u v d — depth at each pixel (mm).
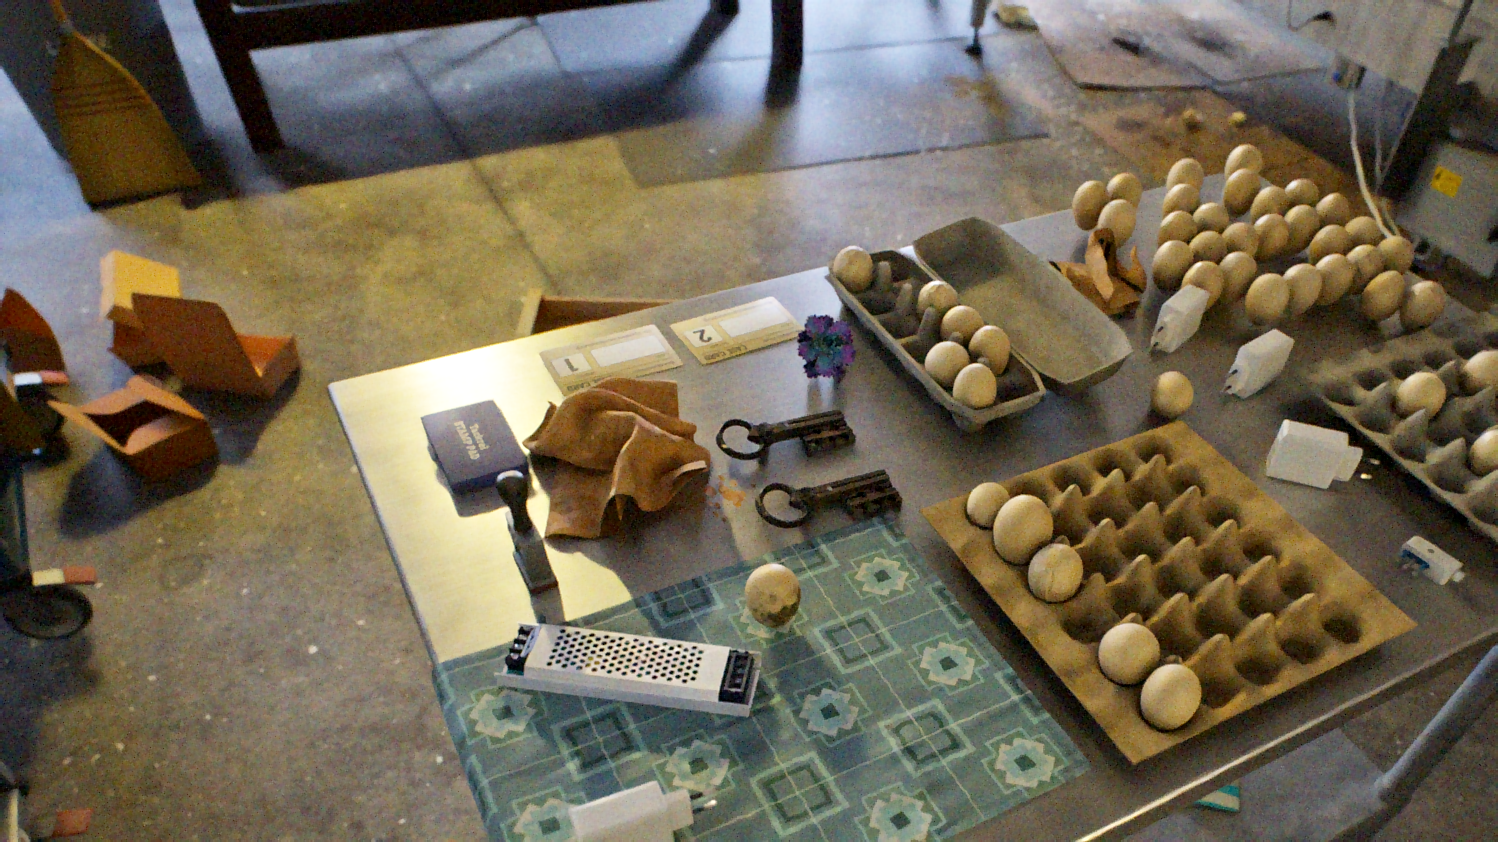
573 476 905
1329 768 1498
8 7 2550
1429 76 2217
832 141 3270
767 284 1135
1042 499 915
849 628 819
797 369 1038
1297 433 937
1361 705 816
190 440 2103
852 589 847
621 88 3423
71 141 2672
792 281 1142
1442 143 2352
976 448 975
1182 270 1129
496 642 789
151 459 2062
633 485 842
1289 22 2564
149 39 2770
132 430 2199
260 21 2791
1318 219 1198
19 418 1836
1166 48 3934
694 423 928
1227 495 916
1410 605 876
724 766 729
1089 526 880
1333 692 808
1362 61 2510
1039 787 734
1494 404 1020
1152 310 1149
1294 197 1242
